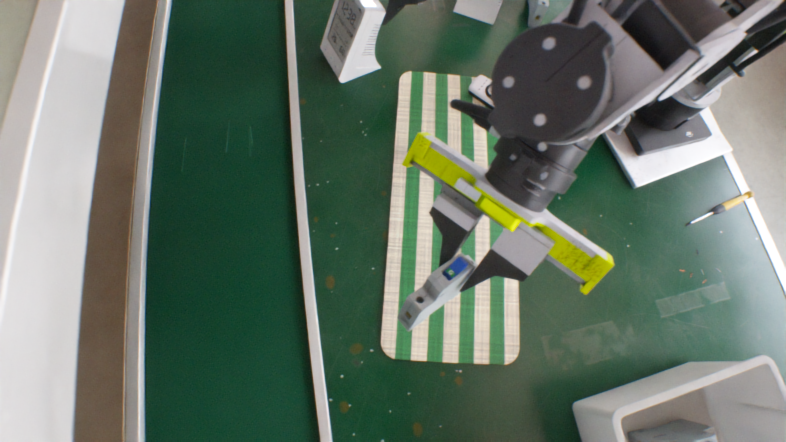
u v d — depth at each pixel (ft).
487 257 0.950
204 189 1.576
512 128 0.633
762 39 1.047
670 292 1.478
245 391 1.321
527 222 0.834
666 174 1.622
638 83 0.597
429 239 1.522
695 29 0.577
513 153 0.787
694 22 0.578
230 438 1.266
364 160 1.636
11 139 0.392
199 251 1.487
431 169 0.996
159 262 1.467
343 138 1.670
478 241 1.524
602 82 0.530
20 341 0.347
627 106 0.595
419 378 1.355
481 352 1.383
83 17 0.501
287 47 1.815
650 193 1.627
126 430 1.229
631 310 1.450
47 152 0.416
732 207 1.617
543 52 0.578
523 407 1.326
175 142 1.648
